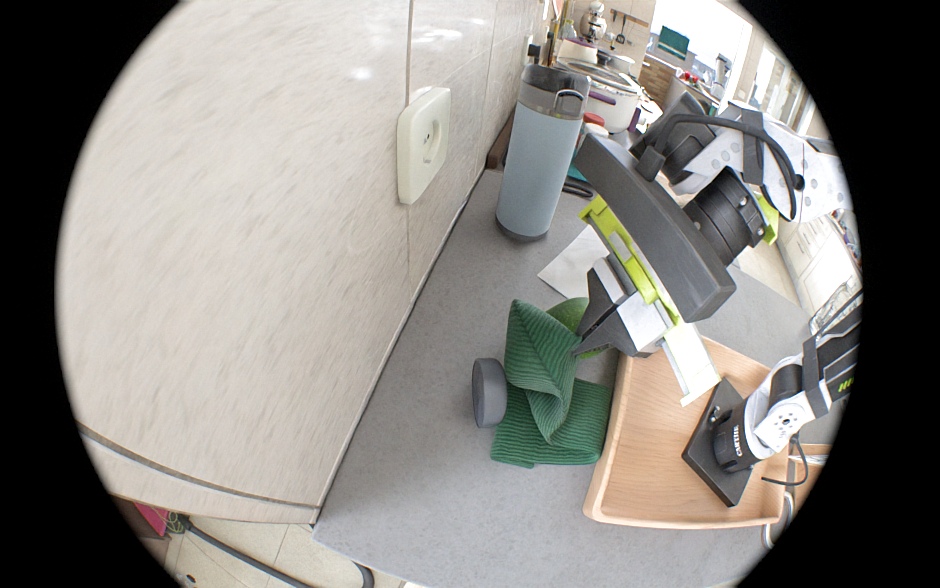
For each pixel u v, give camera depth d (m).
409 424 0.314
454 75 0.269
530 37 0.571
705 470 0.259
